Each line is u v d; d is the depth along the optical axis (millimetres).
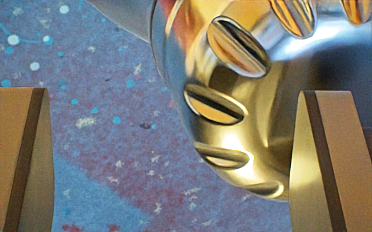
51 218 140
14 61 1369
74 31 1366
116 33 1385
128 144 1498
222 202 1610
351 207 111
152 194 1564
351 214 110
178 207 1593
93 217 1561
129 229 1594
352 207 111
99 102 1443
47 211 135
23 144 120
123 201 1558
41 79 1396
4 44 1350
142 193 1558
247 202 1624
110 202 1552
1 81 1381
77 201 1535
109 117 1462
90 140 1476
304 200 130
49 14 1342
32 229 119
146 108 1469
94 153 1492
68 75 1404
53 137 1457
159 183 1555
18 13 1329
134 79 1435
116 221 1577
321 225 115
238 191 1606
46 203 134
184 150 1531
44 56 1376
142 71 1431
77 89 1421
